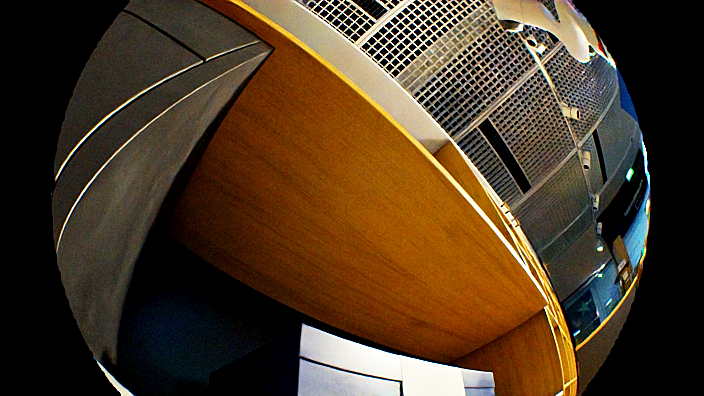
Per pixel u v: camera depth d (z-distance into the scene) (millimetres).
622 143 2983
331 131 371
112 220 102
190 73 139
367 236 481
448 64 2998
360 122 364
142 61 107
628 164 3215
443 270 541
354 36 3127
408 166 404
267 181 415
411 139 386
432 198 437
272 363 199
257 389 196
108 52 80
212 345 413
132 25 108
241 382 227
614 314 1206
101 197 74
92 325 82
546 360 569
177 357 341
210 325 439
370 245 494
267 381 192
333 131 371
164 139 134
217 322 455
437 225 470
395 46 2587
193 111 162
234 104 342
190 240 488
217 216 453
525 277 581
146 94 100
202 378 349
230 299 512
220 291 506
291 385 165
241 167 399
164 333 352
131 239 172
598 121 2825
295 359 181
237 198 432
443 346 771
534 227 4115
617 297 2570
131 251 190
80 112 56
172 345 350
